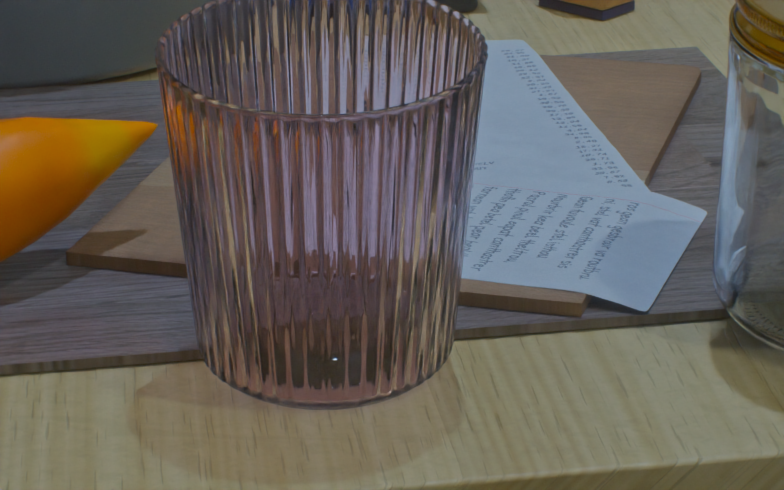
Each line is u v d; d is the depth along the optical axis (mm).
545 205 662
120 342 590
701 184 690
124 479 527
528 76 776
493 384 571
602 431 546
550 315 602
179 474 529
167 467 533
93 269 635
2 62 780
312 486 523
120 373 580
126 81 802
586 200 665
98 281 627
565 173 688
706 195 681
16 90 784
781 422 549
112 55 793
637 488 532
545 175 687
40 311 609
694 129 736
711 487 535
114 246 640
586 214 655
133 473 530
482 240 639
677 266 631
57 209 618
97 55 790
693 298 611
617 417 553
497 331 596
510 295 604
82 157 621
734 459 534
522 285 610
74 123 627
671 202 667
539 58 794
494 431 547
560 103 749
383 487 523
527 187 676
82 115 758
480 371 578
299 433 548
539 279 613
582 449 538
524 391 567
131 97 775
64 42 782
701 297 611
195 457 537
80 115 758
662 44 833
